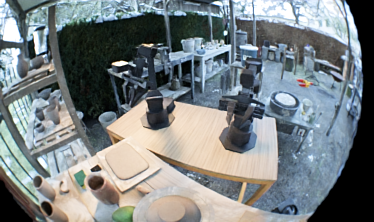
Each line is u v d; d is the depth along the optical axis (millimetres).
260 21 5404
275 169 405
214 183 1108
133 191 394
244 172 455
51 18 406
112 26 2173
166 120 866
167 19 2685
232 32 1888
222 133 702
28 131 519
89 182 323
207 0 3302
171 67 2028
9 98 295
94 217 254
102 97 2267
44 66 598
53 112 575
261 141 591
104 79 2246
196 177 1217
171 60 2156
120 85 2498
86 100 2120
